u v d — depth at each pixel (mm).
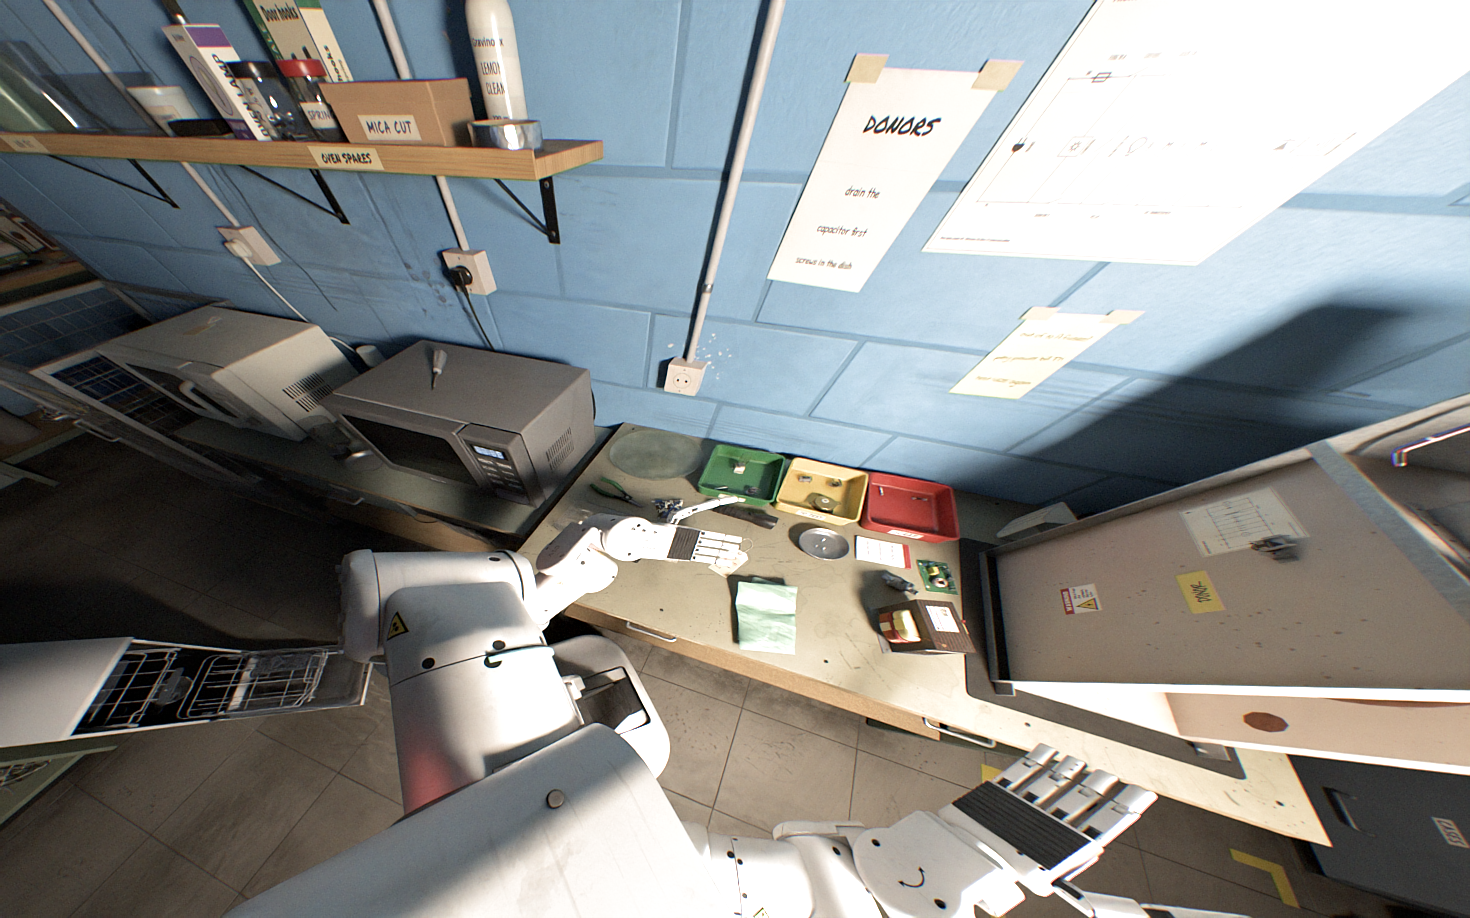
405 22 424
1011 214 403
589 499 788
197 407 988
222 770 1127
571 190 521
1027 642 544
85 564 1606
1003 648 576
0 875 988
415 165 419
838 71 357
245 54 502
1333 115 297
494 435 596
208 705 1138
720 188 466
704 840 371
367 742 1167
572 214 549
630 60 394
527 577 290
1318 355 425
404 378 704
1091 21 294
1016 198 391
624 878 76
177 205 784
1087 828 317
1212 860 965
